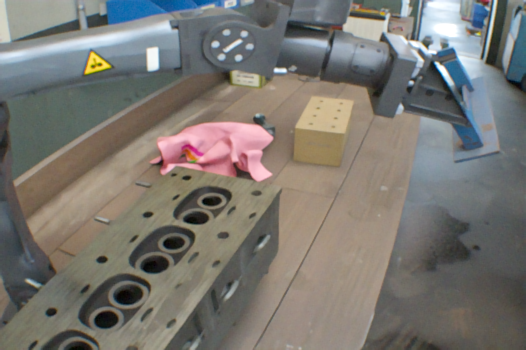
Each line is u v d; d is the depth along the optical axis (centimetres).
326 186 84.9
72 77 29.3
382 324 145.2
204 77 128.6
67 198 79.5
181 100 119.9
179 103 119.3
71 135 84.0
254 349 50.8
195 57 31.8
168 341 30.5
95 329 31.9
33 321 30.7
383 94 34.8
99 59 29.1
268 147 98.9
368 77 36.2
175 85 114.3
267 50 32.5
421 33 616.8
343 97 128.0
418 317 147.3
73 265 37.6
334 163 91.1
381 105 35.6
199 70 32.7
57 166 79.1
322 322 55.0
